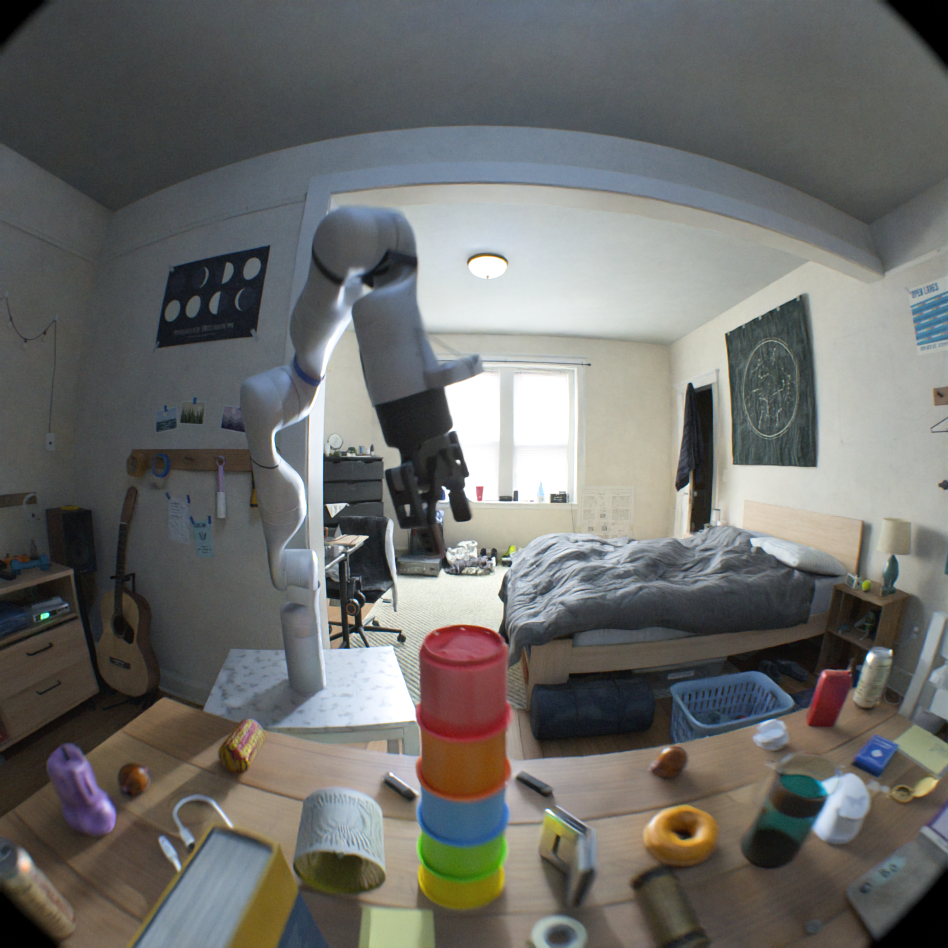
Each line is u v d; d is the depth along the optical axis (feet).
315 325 1.402
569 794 1.509
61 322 4.446
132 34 1.535
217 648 5.021
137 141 3.476
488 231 7.967
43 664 2.908
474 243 8.539
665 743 4.545
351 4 2.287
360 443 15.913
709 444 15.576
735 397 10.663
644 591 5.757
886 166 2.631
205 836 0.433
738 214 4.438
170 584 5.036
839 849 0.607
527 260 9.303
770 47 1.919
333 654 3.306
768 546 6.924
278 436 4.885
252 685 2.586
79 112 2.243
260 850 0.452
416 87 3.828
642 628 5.598
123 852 0.682
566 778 1.631
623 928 0.691
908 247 3.404
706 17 1.916
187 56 2.333
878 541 4.545
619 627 5.648
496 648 0.973
